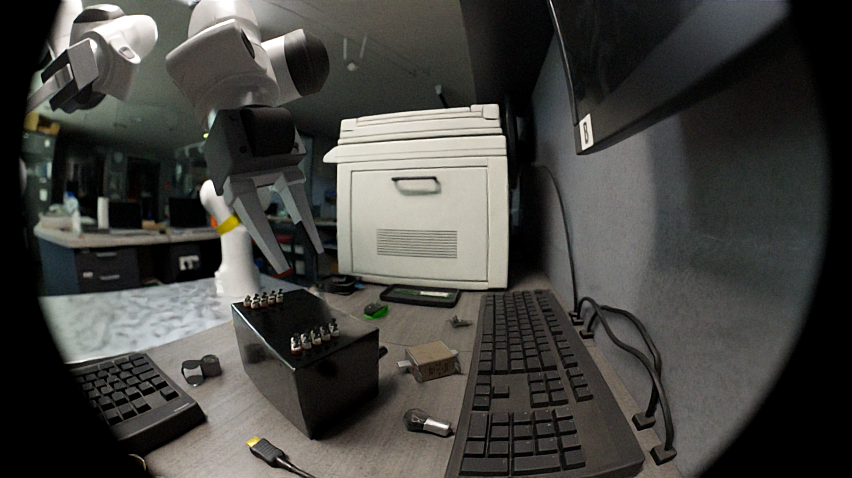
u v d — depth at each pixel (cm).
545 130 68.0
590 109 15.4
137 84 128.6
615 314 24.8
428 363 25.4
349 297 53.7
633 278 22.1
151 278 114.8
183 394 11.4
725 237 9.4
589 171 37.6
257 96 18.3
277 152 18.2
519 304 42.5
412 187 62.9
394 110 284.8
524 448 11.5
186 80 13.0
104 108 138.6
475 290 59.2
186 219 156.5
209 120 16.8
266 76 18.9
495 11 42.3
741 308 6.5
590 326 30.3
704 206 12.0
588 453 9.2
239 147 15.7
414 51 164.8
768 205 5.7
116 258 73.1
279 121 17.7
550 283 59.2
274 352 15.2
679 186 15.4
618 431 10.1
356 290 58.8
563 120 50.3
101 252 63.0
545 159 70.2
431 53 167.7
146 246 121.3
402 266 61.9
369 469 11.3
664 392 10.0
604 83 12.6
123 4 49.6
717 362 6.7
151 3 62.5
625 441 8.7
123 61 14.9
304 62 28.4
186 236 127.8
